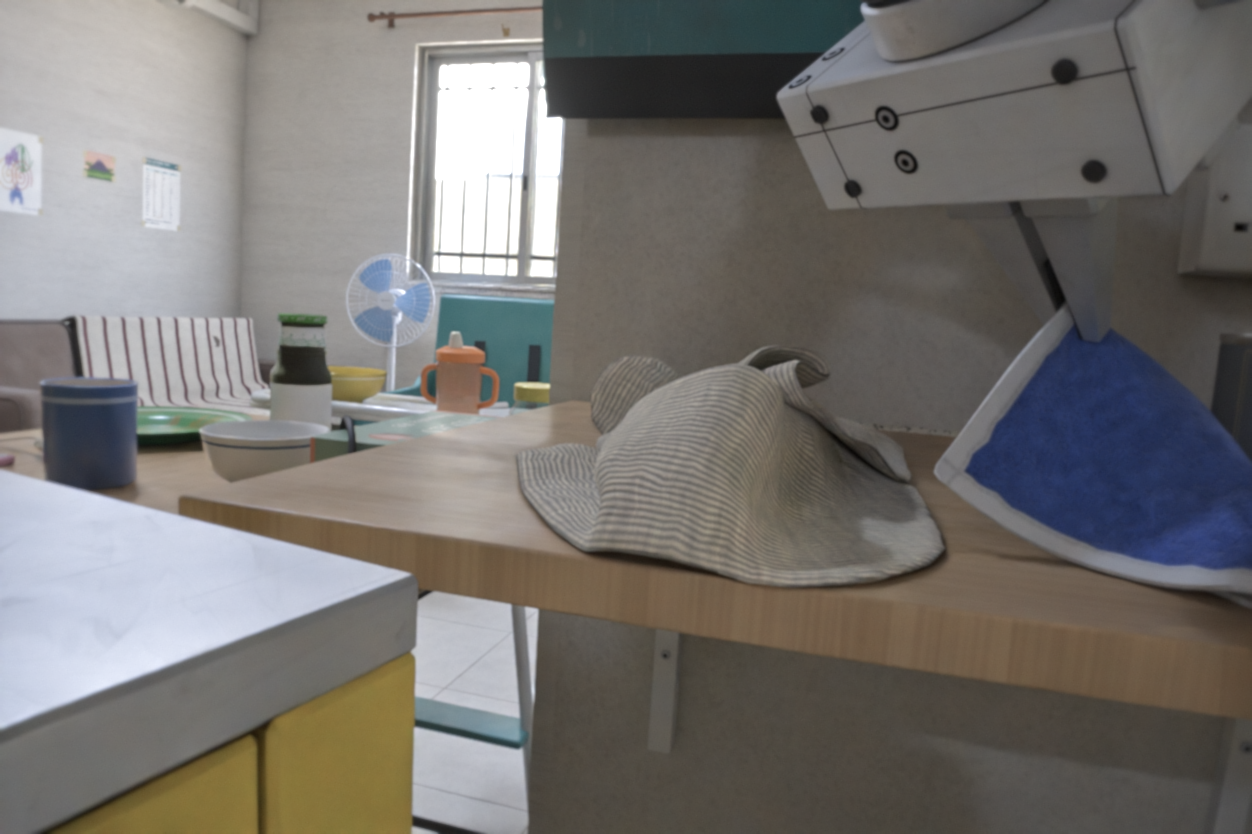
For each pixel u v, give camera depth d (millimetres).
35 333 2890
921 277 570
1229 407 383
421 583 253
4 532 172
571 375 707
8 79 2957
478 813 1541
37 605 135
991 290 558
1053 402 283
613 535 229
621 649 657
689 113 582
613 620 237
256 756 134
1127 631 201
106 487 761
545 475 324
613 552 244
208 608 139
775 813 635
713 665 638
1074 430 280
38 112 3086
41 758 100
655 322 625
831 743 618
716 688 639
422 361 3985
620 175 621
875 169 267
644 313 626
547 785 752
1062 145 213
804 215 587
